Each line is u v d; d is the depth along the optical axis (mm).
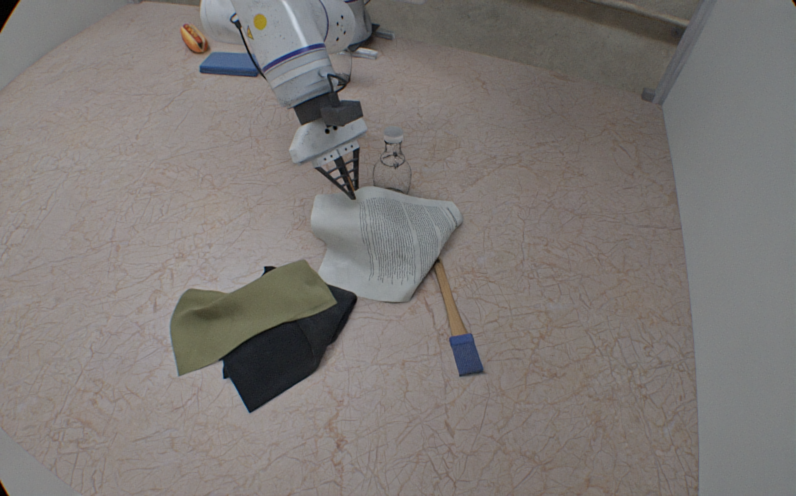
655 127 974
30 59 1064
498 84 1045
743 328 495
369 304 623
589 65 1893
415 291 642
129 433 485
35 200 724
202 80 1000
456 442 507
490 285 656
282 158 822
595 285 667
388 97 978
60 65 1062
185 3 2352
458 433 514
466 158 851
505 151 872
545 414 533
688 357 591
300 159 572
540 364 577
